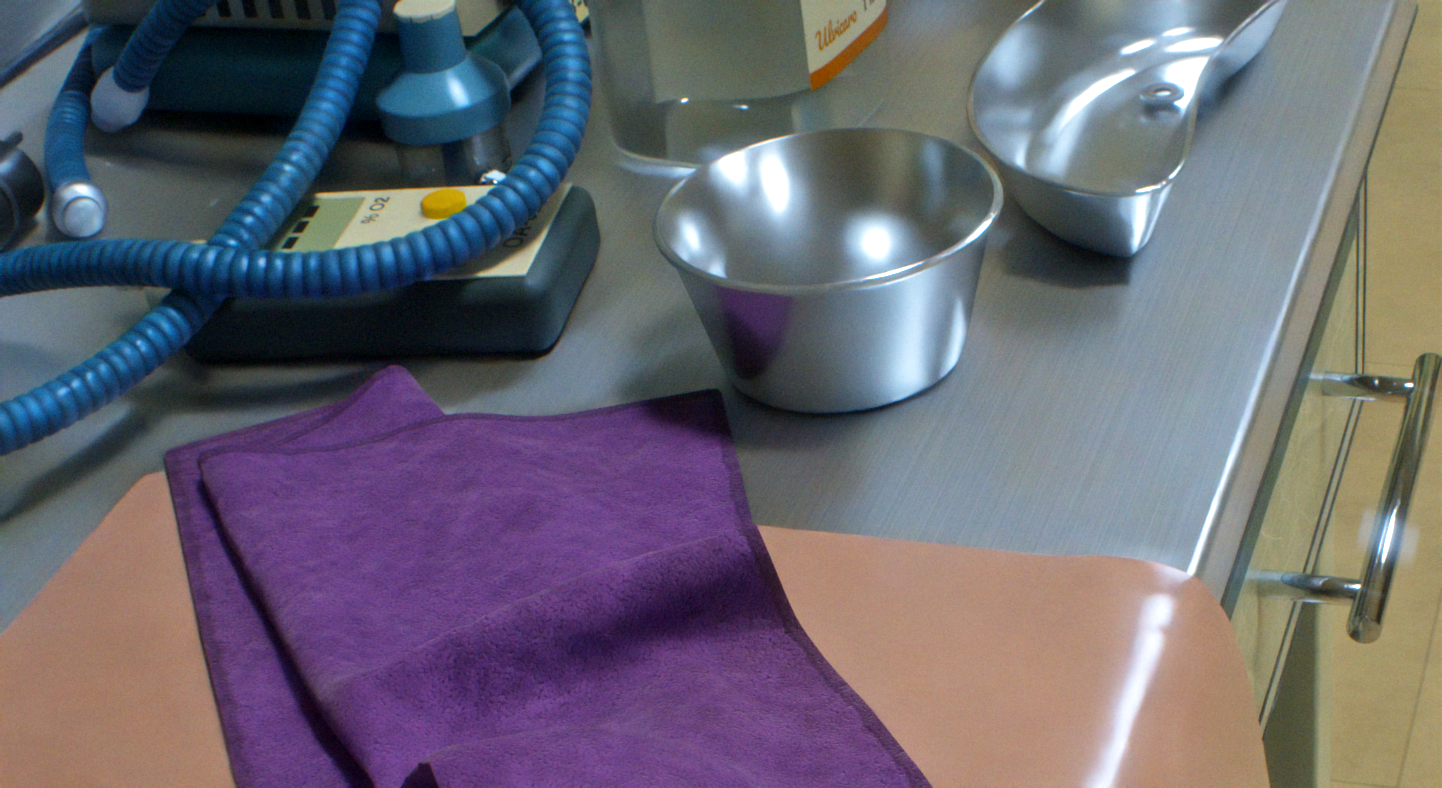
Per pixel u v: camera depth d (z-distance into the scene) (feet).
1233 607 2.661
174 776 2.141
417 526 2.362
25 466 2.572
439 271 2.554
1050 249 2.709
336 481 2.438
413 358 2.657
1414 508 7.128
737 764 2.029
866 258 2.646
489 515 2.348
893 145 2.584
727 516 2.350
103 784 2.142
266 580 2.287
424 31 2.756
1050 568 2.252
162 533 2.440
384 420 2.522
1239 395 2.453
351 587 2.283
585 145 3.014
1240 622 2.727
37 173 2.968
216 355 2.676
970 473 2.389
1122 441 2.408
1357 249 3.303
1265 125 2.896
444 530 2.349
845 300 2.360
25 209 2.955
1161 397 2.462
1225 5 3.056
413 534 2.353
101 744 2.185
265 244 2.690
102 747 2.182
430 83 2.784
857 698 2.124
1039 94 2.937
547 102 2.640
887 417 2.478
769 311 2.380
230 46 3.080
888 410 2.487
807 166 2.605
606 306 2.701
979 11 3.215
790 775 2.049
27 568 2.422
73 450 2.586
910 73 3.086
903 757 2.058
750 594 2.154
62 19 3.538
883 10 2.942
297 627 2.215
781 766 2.054
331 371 2.654
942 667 2.158
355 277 2.516
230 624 2.294
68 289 2.871
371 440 2.492
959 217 2.558
